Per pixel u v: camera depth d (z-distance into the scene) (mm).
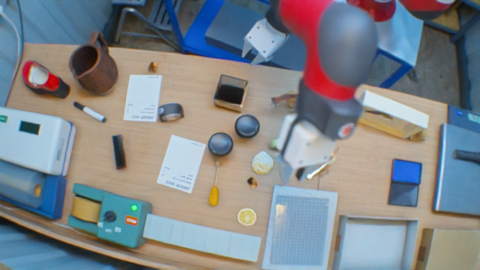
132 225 869
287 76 1084
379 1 1041
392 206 1006
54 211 923
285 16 516
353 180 1022
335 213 1002
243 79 1080
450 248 899
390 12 1114
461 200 953
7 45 1058
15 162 889
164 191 1011
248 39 862
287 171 591
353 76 450
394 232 986
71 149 1015
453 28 1998
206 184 1017
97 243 940
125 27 2085
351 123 479
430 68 2056
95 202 958
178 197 1008
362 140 1046
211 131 1047
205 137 1044
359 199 1011
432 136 1051
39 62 1092
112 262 1069
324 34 439
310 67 479
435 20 2003
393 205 1007
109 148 1034
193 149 1035
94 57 1021
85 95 1067
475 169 973
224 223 995
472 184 963
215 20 1820
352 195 1013
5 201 990
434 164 1033
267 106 1064
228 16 1825
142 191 1010
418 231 989
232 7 1837
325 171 1027
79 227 902
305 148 538
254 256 917
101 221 868
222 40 1796
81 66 993
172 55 1095
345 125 478
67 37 1546
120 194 1007
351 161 1033
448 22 2006
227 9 1834
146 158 1029
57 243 1090
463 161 978
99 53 911
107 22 1993
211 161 1030
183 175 1020
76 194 945
